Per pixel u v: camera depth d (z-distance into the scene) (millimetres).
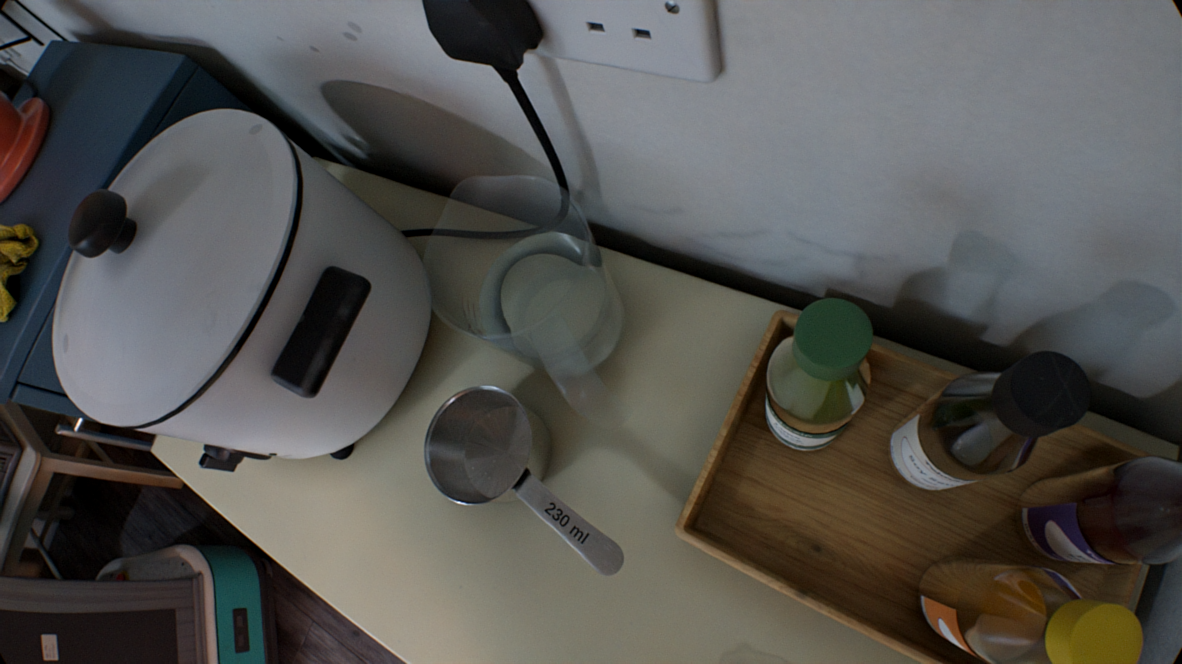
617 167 373
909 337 412
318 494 465
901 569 328
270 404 353
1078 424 300
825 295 412
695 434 395
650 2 213
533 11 248
